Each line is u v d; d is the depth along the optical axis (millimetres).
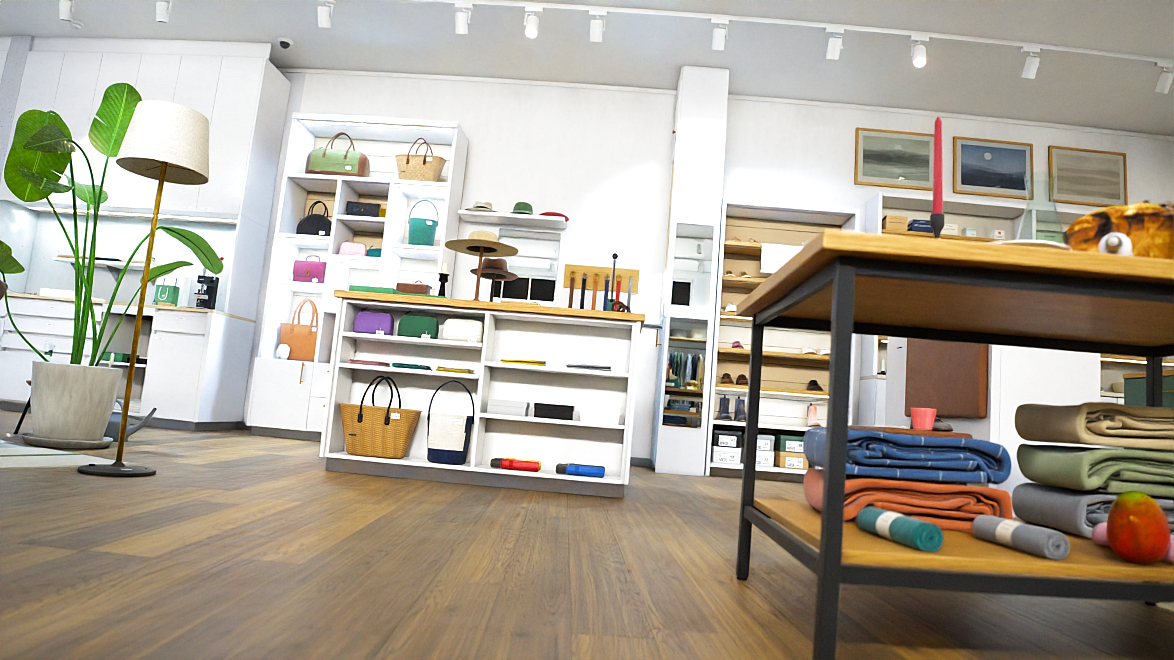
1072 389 2975
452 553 1908
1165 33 4393
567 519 2667
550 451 3685
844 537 1317
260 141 5665
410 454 3701
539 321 3745
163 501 2231
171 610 1210
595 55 5512
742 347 5414
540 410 3551
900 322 1881
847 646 1353
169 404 5120
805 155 5898
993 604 1770
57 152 3142
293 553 1730
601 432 3691
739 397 5597
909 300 1561
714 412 5642
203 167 2883
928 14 4532
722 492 4122
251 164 5560
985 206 5548
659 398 5241
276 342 5619
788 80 5638
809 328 1949
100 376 3419
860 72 5392
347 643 1149
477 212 5637
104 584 1307
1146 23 4317
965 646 1393
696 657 1233
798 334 5700
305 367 5341
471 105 6021
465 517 2511
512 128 5987
